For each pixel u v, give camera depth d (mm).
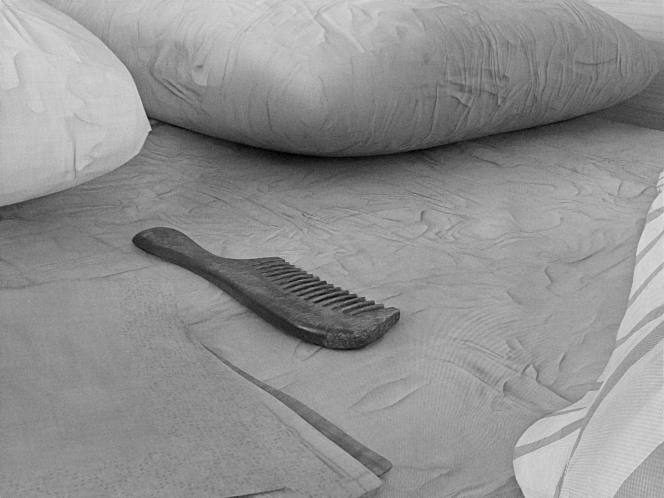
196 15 652
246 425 276
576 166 725
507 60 707
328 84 558
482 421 301
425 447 285
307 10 614
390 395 322
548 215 576
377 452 280
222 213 536
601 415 148
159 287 348
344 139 591
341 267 453
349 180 636
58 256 445
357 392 323
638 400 129
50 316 317
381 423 295
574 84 799
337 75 561
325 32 586
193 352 324
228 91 610
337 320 361
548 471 218
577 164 729
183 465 244
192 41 644
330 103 559
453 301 417
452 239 511
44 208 524
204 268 418
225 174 632
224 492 234
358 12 617
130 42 706
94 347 309
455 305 412
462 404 317
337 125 573
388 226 529
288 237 496
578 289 440
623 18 1044
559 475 210
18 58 415
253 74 590
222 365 328
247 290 389
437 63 628
